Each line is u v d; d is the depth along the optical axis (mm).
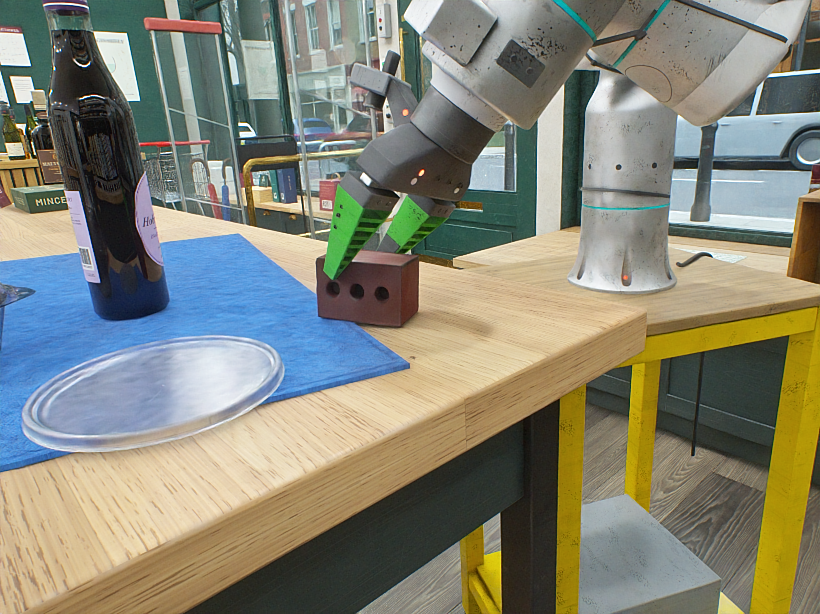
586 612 936
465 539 1156
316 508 289
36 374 409
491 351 413
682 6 418
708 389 1730
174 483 279
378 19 3399
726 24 416
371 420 326
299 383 369
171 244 866
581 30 372
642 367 1172
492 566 1177
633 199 811
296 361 404
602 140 810
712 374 1710
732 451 1766
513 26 363
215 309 534
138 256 507
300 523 284
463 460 456
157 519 253
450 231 3454
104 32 5427
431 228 519
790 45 421
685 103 459
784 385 863
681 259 1008
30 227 1139
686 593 972
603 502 1193
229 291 593
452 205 512
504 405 377
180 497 268
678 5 419
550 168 2808
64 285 655
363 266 462
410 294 483
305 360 405
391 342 440
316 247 805
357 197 403
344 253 439
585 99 2726
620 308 487
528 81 380
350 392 362
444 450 346
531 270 994
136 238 504
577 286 883
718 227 2440
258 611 353
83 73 464
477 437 364
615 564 1030
